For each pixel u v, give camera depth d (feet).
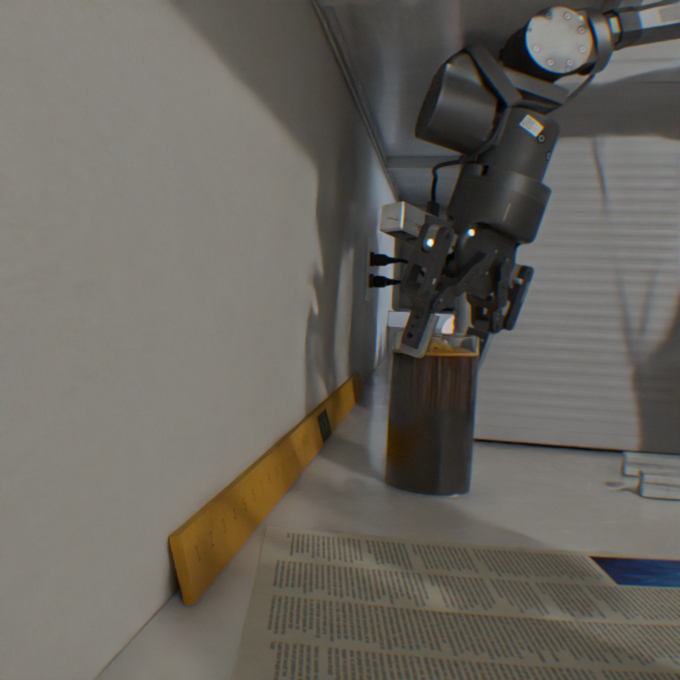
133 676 0.979
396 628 1.140
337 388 3.297
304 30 2.225
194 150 1.280
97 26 0.910
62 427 0.867
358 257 3.910
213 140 1.382
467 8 2.513
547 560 1.446
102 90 0.931
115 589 1.032
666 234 2.450
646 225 2.477
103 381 0.969
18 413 0.774
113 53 0.957
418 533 1.631
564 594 1.267
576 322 2.561
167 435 1.209
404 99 3.769
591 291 2.543
